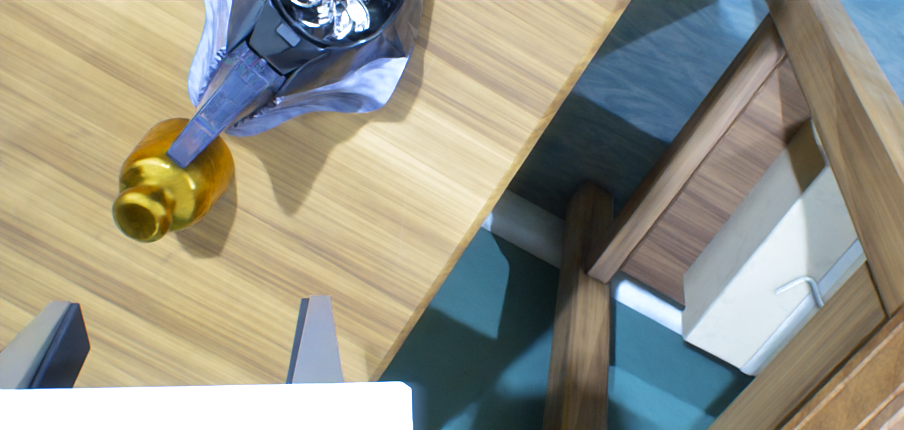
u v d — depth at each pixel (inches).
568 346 37.00
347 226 17.85
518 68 15.95
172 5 16.19
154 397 6.15
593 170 48.33
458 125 16.58
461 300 41.44
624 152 47.65
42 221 18.71
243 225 18.14
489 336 40.49
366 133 16.88
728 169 38.10
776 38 35.36
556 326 39.84
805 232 34.18
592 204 46.71
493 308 42.15
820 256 34.56
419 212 17.51
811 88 28.11
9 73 17.22
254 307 19.04
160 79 16.89
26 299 19.72
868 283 20.83
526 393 38.83
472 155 16.82
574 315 38.66
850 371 18.50
